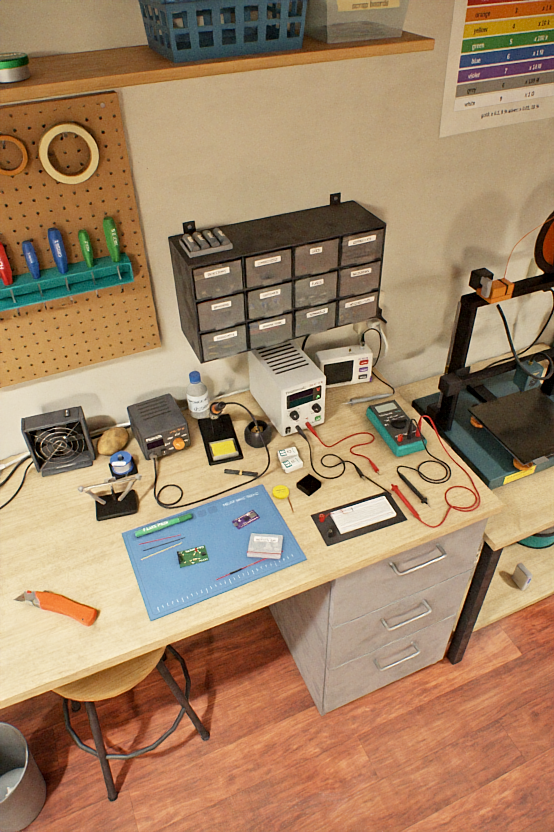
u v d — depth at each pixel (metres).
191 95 1.170
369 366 1.635
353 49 1.017
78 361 1.392
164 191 1.262
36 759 1.677
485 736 1.697
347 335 1.715
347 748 1.684
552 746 1.670
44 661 1.083
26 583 1.209
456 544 1.394
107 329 1.373
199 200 1.304
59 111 1.072
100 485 1.309
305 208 1.419
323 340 1.690
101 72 0.915
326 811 1.567
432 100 1.381
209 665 1.878
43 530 1.310
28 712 1.777
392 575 1.359
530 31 1.371
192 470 1.436
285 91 1.237
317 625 1.500
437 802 1.575
